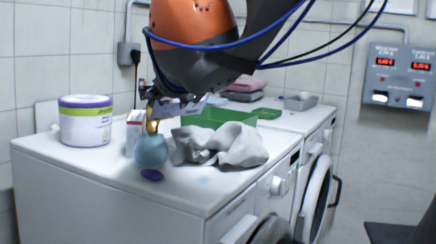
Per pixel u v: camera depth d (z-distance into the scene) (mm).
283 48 1769
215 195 626
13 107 944
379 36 1546
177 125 1103
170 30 472
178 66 497
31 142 833
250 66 484
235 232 670
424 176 1540
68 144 825
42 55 1002
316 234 1541
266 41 472
